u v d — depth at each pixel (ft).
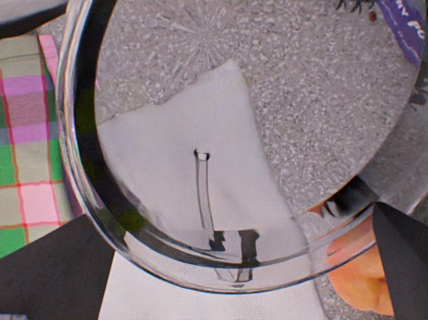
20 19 1.278
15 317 0.254
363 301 1.031
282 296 1.266
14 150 1.207
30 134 1.198
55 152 1.171
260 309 1.274
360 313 1.263
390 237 0.382
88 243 0.354
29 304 0.272
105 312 1.291
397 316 0.363
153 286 1.277
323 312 1.257
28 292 0.281
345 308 1.263
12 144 1.207
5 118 1.201
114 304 1.289
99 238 0.380
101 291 0.387
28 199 1.215
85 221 0.390
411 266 0.333
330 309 1.265
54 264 0.314
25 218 1.222
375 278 1.035
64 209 1.183
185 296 1.274
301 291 1.259
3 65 1.187
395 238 0.369
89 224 0.383
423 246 0.336
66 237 0.358
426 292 0.306
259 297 1.266
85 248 0.347
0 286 0.287
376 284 1.033
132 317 1.289
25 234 1.227
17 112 1.198
